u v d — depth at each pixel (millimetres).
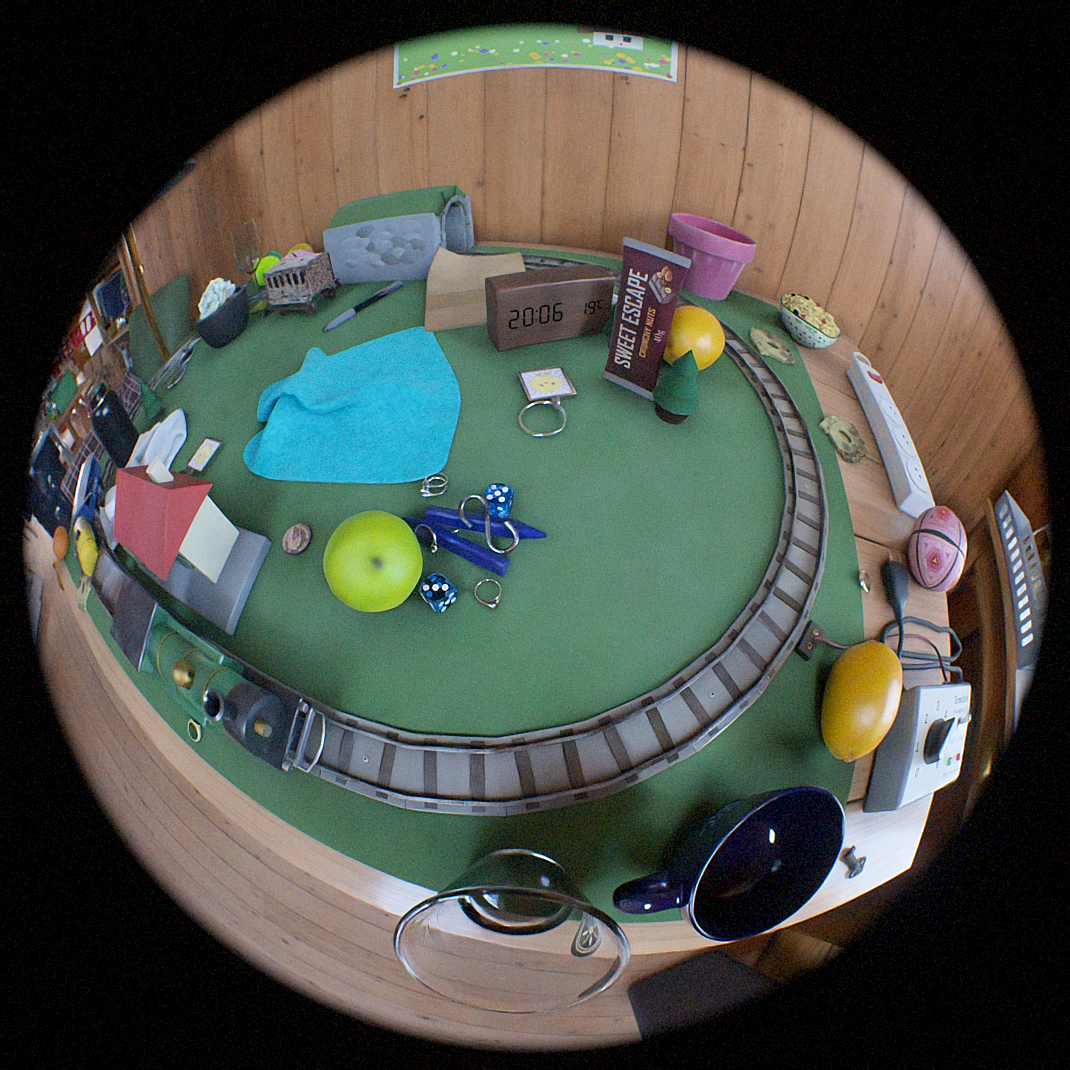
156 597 266
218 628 263
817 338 453
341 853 189
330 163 442
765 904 131
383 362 420
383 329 462
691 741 229
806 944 290
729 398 405
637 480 343
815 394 430
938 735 151
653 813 214
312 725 232
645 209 516
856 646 223
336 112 295
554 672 264
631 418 380
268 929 428
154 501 195
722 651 266
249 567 280
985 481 568
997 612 293
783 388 414
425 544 309
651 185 467
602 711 251
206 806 653
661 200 489
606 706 253
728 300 542
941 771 137
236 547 289
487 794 219
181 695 160
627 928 166
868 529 329
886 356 545
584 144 417
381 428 366
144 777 604
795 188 344
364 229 463
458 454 353
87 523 234
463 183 524
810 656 257
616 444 362
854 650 220
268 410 362
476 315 466
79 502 232
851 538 320
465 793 218
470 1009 381
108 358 1020
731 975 303
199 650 181
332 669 257
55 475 500
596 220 562
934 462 676
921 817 151
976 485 610
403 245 488
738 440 373
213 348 496
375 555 229
